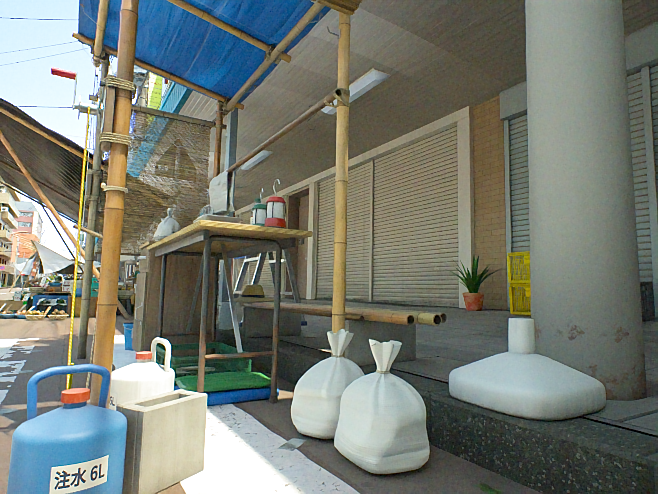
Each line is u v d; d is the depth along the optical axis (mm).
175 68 3017
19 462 800
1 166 9187
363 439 1071
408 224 6416
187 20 2485
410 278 6281
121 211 1278
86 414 876
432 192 6024
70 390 904
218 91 3246
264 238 1833
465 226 5339
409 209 6412
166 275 2623
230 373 1944
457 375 1267
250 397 1761
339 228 1679
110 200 1264
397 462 1065
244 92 3026
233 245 2150
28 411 888
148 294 2561
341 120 1725
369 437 1065
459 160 5503
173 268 2648
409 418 1085
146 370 1400
